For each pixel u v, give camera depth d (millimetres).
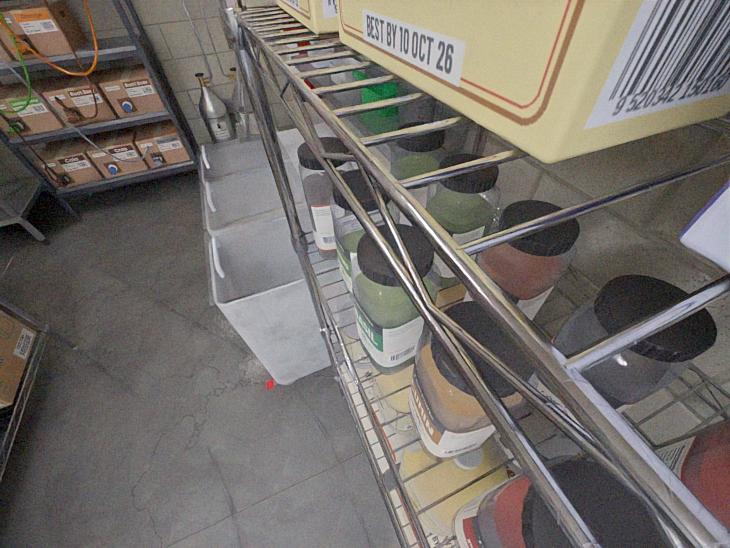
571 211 77
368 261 293
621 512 159
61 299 1770
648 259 463
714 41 80
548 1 75
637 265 480
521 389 62
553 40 77
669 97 89
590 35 69
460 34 105
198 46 2198
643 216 450
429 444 319
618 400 267
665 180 86
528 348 54
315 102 138
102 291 1799
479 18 96
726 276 62
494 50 94
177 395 1358
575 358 51
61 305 1739
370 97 833
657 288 257
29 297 1791
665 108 92
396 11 137
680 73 84
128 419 1296
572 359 51
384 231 322
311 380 1380
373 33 163
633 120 90
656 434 542
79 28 1876
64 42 1665
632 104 85
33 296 1795
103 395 1372
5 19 1531
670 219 420
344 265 454
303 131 189
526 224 74
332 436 1220
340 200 370
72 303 1746
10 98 1726
